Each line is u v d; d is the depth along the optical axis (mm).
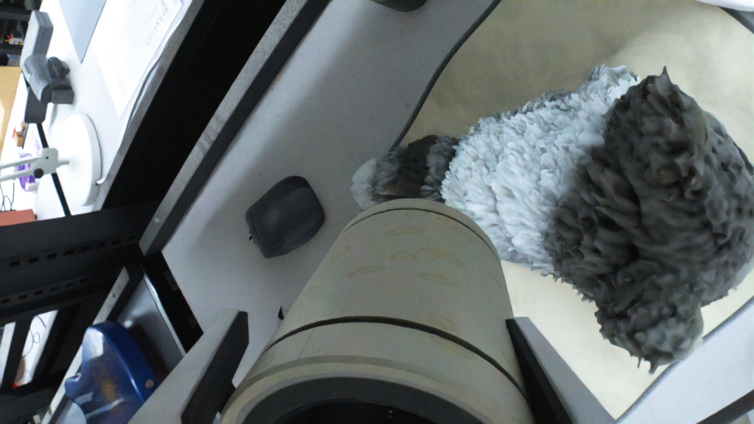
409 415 100
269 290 518
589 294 178
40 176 750
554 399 59
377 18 438
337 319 71
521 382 67
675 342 122
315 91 481
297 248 492
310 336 67
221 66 748
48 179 974
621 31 310
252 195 536
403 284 80
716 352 258
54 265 593
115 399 632
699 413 259
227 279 564
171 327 648
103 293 860
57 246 515
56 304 760
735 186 132
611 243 155
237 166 553
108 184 703
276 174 513
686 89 283
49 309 756
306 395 61
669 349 122
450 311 74
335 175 463
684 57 284
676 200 136
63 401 952
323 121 474
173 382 60
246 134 544
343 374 60
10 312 681
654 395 280
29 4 3404
